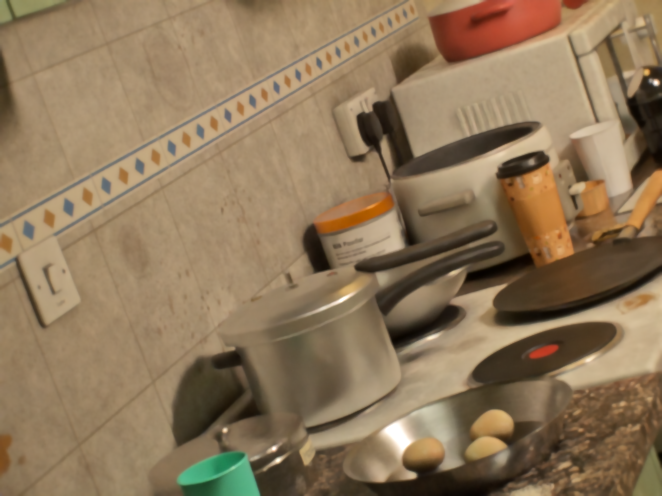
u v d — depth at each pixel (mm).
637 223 2465
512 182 2509
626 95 2987
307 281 2187
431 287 2330
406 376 2227
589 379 1947
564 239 2532
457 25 3017
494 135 2798
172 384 2196
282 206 2628
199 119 2454
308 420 2116
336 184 2838
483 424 1832
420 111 3014
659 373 1893
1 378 1872
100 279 2106
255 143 2600
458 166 2595
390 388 2146
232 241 2449
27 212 2000
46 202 2042
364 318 2127
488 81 2961
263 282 2504
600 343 2037
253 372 2139
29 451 1884
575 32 2895
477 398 1924
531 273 2451
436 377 2174
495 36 2996
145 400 2127
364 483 1776
